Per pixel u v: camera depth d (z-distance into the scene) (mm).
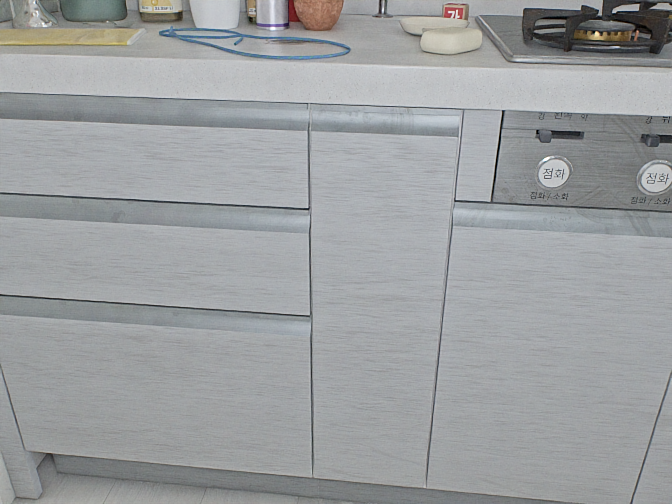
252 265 932
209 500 1229
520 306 912
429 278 908
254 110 841
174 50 847
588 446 1013
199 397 1060
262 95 795
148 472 1256
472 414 1010
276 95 793
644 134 787
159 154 869
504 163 815
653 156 790
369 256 903
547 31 1008
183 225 917
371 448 1067
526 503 1178
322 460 1093
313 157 845
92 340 1030
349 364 993
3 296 1010
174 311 986
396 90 773
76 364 1058
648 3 1014
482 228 864
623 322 905
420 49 876
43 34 941
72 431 1130
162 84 803
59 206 940
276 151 847
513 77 751
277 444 1088
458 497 1191
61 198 917
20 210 945
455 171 853
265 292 951
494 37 938
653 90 740
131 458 1144
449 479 1079
